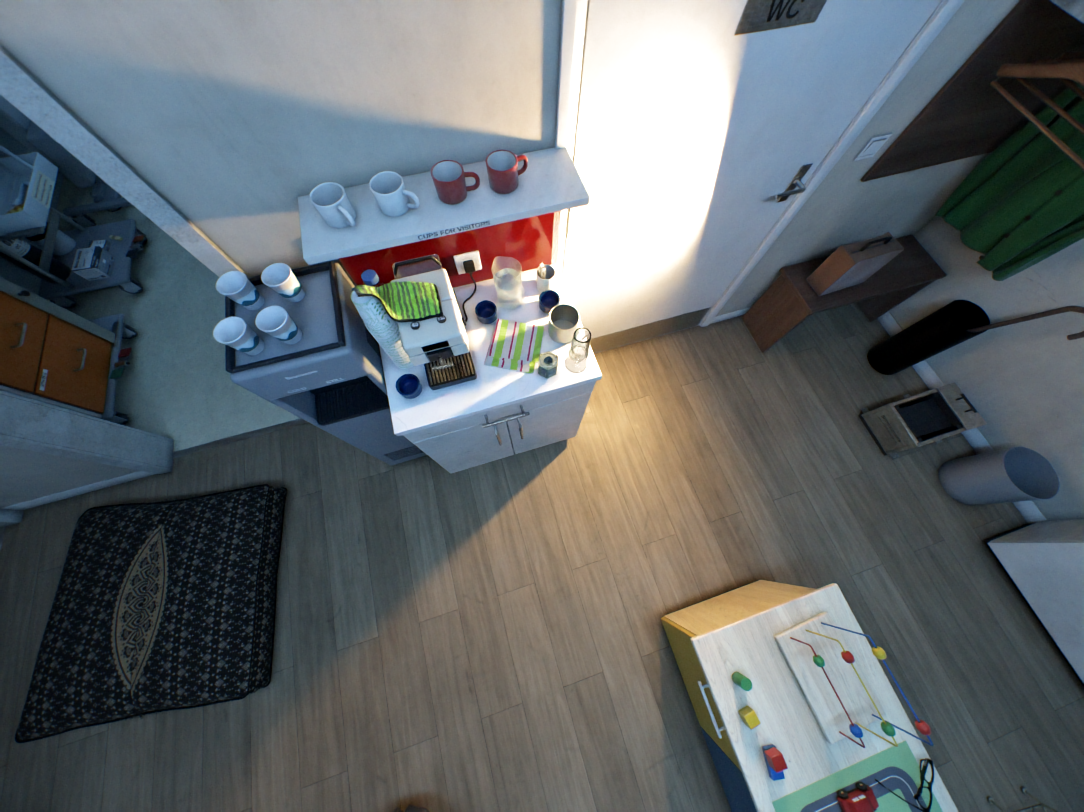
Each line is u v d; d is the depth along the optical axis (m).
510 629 1.717
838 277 1.758
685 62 0.884
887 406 1.961
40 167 1.911
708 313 2.211
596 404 2.130
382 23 0.665
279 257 1.024
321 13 0.632
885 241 1.702
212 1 0.585
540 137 0.940
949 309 1.929
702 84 0.945
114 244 2.285
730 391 2.177
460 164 0.851
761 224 1.564
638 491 1.957
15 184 1.948
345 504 1.903
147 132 0.704
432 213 0.879
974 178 1.580
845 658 1.122
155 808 1.470
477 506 1.912
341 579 1.778
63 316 1.817
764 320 2.184
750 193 1.369
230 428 2.035
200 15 0.594
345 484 1.939
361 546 1.832
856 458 2.046
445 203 0.887
